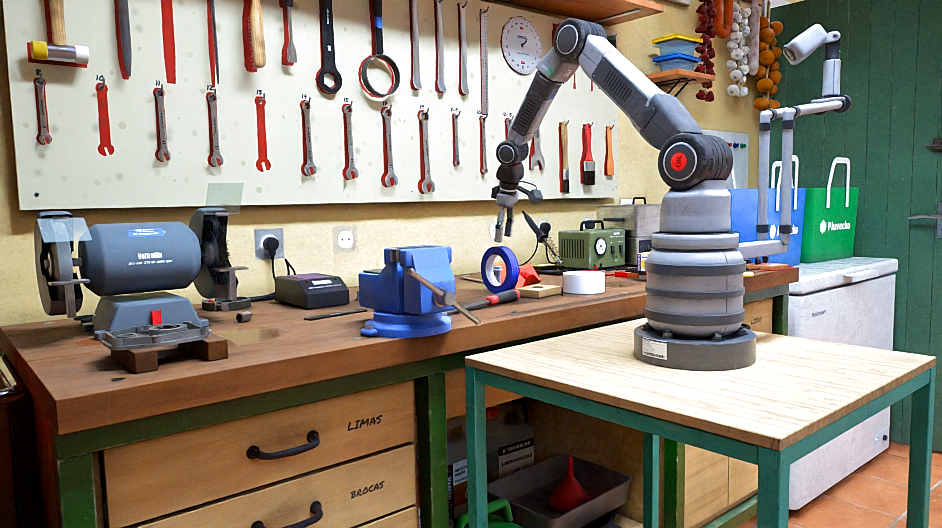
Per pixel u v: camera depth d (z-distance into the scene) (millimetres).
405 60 1877
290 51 1628
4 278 1342
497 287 1614
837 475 2496
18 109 1306
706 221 1097
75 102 1367
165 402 885
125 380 887
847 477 2645
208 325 1271
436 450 1224
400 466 1203
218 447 988
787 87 3215
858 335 2547
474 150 2058
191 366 957
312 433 1081
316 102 1710
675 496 1757
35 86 1322
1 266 1338
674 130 1132
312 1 1687
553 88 1374
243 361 980
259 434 1028
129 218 1483
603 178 2464
